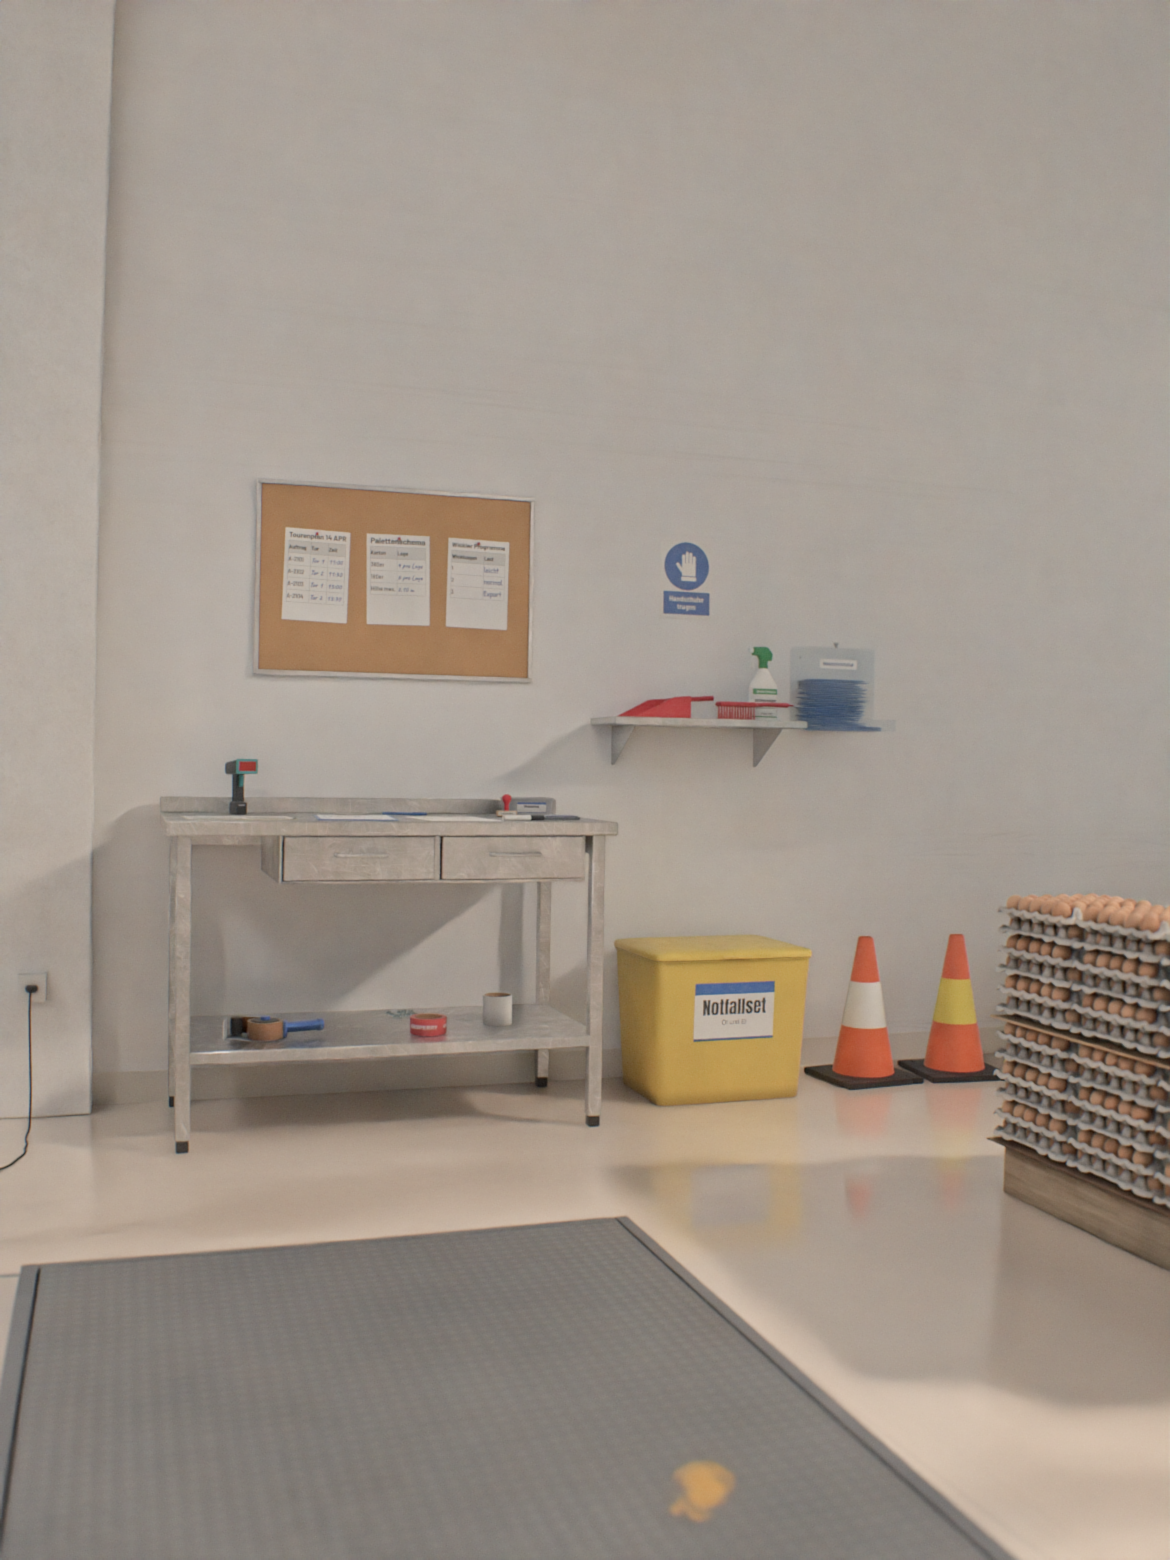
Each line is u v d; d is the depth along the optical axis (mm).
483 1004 4351
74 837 4201
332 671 4568
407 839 4009
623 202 4877
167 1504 1914
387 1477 2009
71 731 4195
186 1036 3832
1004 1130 3529
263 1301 2672
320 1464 2042
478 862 4075
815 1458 2084
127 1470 2005
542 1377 2361
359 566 4590
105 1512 1886
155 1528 1850
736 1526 1889
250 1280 2781
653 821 4935
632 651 4904
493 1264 2903
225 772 4304
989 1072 4924
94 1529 1841
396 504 4626
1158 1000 3031
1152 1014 3042
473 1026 4310
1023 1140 3454
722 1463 2067
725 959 4948
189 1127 3838
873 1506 1943
